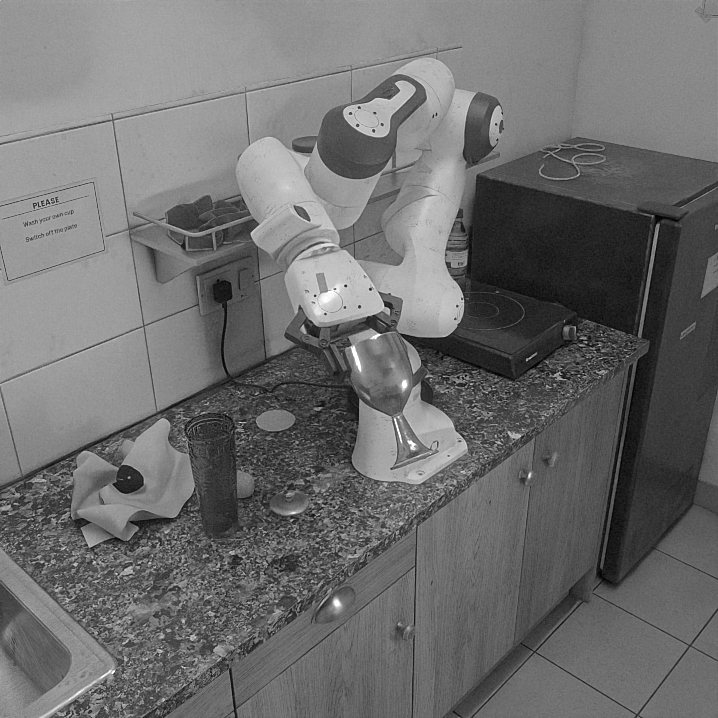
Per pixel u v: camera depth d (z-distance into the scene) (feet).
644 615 7.832
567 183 7.095
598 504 7.292
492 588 6.216
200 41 5.101
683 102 7.771
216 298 5.717
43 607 4.181
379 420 4.912
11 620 4.414
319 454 5.304
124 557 4.502
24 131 4.481
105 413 5.449
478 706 6.986
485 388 5.976
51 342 4.991
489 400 5.834
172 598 4.234
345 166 3.530
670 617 7.804
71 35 4.505
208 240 4.868
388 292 4.533
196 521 4.754
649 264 6.593
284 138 5.809
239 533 4.659
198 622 4.091
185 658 3.898
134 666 3.861
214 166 5.449
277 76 5.622
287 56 5.629
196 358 5.871
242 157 3.675
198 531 4.679
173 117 5.105
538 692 7.098
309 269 3.429
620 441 7.413
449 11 6.674
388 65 6.327
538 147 8.289
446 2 6.614
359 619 4.953
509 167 7.530
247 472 5.151
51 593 4.275
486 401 5.823
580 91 8.436
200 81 5.193
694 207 6.556
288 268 3.463
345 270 3.470
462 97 4.644
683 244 6.433
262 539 4.613
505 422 5.590
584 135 8.580
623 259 6.690
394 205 4.799
